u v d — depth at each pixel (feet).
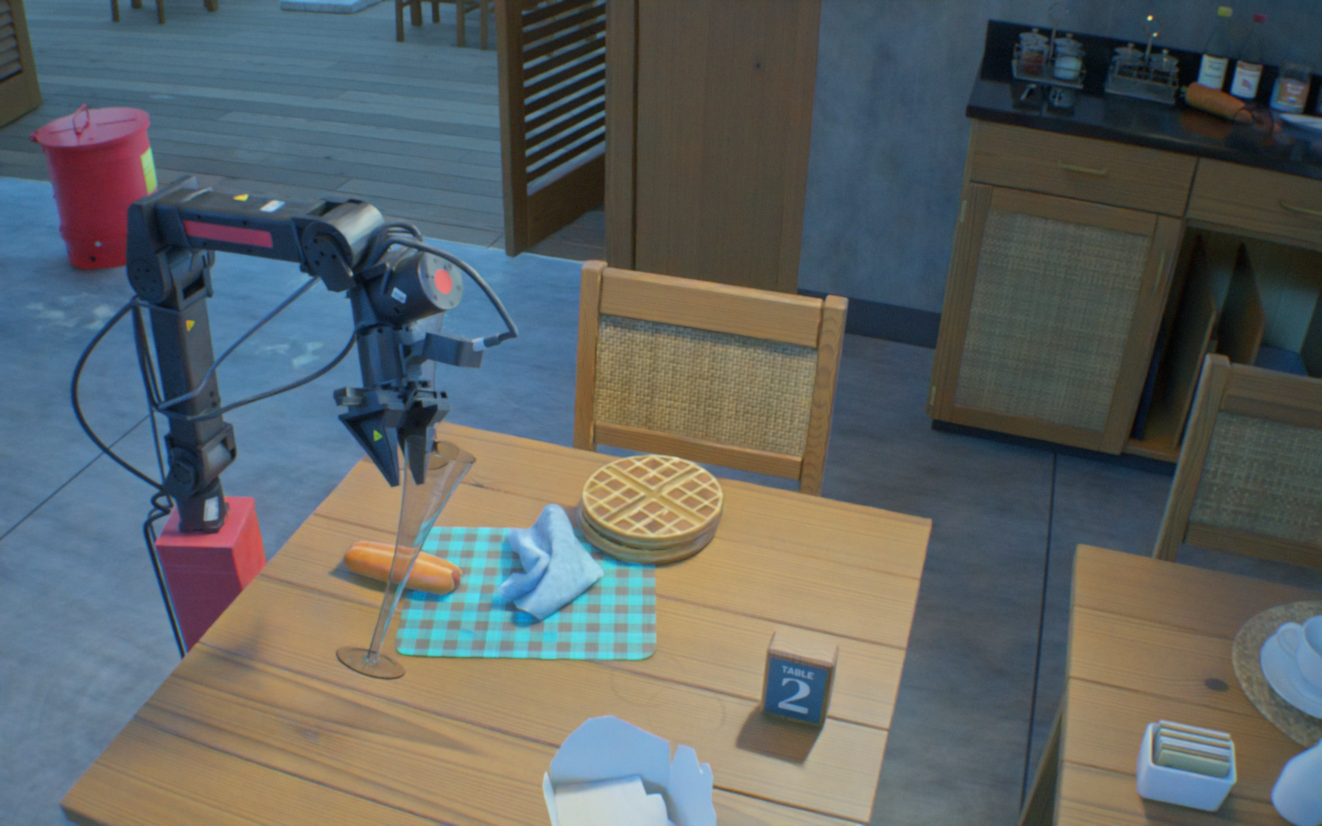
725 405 5.913
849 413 10.060
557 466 5.055
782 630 4.226
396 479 3.609
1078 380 8.936
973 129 8.223
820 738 3.790
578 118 12.830
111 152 11.591
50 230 13.056
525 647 4.107
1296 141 7.856
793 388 5.781
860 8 9.592
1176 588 4.451
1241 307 9.087
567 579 4.268
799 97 10.269
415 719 3.807
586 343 5.967
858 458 9.489
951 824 6.414
